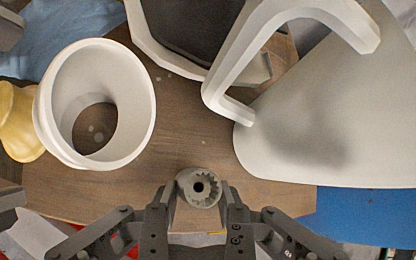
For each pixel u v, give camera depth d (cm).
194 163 16.0
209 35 11.9
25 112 9.2
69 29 14.8
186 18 11.4
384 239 16.8
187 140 16.4
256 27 5.2
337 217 28.0
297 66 9.5
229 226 7.0
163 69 17.5
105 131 14.3
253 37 5.6
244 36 5.8
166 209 9.8
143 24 12.6
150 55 10.4
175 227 14.0
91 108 14.3
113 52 7.2
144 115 9.2
